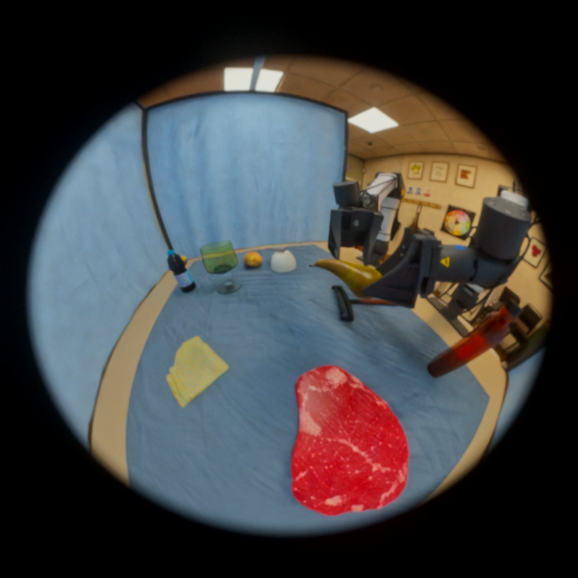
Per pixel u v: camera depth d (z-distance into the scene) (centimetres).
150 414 10.1
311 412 13.6
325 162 51.4
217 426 11.9
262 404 15.6
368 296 18.4
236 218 62.9
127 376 13.9
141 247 34.7
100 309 16.0
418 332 24.7
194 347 21.9
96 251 14.6
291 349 23.9
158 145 18.9
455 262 8.4
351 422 11.8
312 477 5.9
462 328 21.8
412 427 9.3
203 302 34.9
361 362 20.9
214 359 20.2
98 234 14.1
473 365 12.9
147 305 33.1
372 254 54.2
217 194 50.0
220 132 27.1
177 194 41.9
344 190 21.6
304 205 68.9
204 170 39.0
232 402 15.4
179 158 29.3
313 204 68.7
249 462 8.1
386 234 42.5
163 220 46.7
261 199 60.2
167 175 32.8
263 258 61.1
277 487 5.0
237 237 70.8
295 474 6.4
